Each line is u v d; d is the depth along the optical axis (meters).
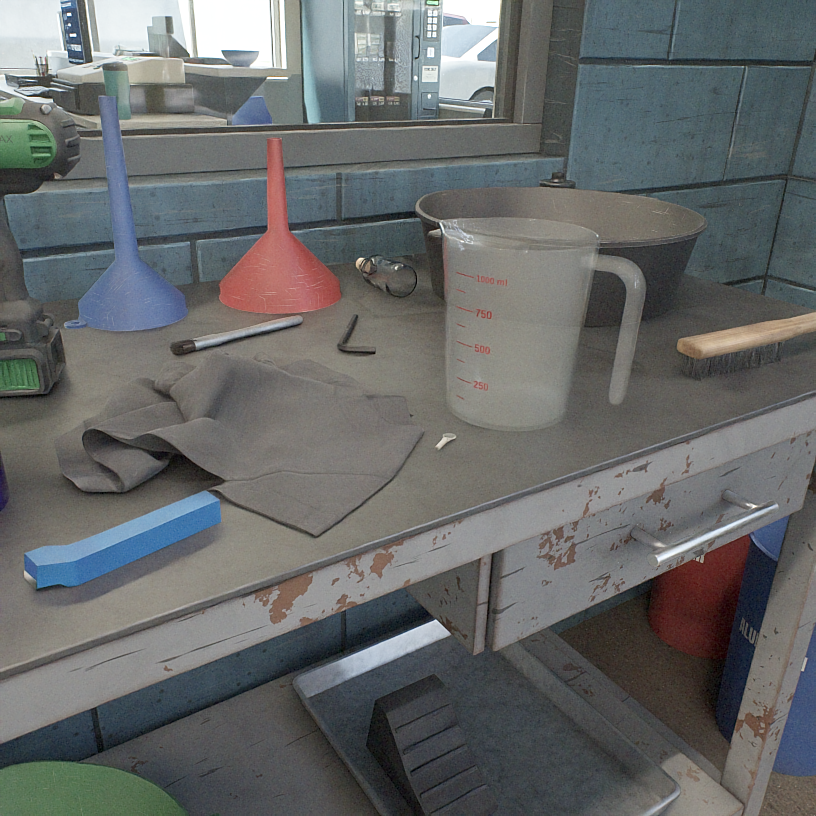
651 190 1.384
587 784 1.106
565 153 1.255
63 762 0.990
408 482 0.544
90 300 0.824
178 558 0.458
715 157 1.438
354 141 1.111
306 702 1.180
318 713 1.162
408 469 0.561
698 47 1.315
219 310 0.884
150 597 0.426
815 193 1.541
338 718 1.202
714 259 1.547
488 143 1.238
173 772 1.111
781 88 1.470
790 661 0.986
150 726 1.199
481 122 1.242
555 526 0.575
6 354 0.637
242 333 0.796
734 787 1.097
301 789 1.090
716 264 1.556
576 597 0.694
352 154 1.116
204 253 0.978
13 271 0.632
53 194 0.862
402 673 1.291
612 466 0.587
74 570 0.429
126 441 0.531
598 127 1.258
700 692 1.578
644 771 1.106
